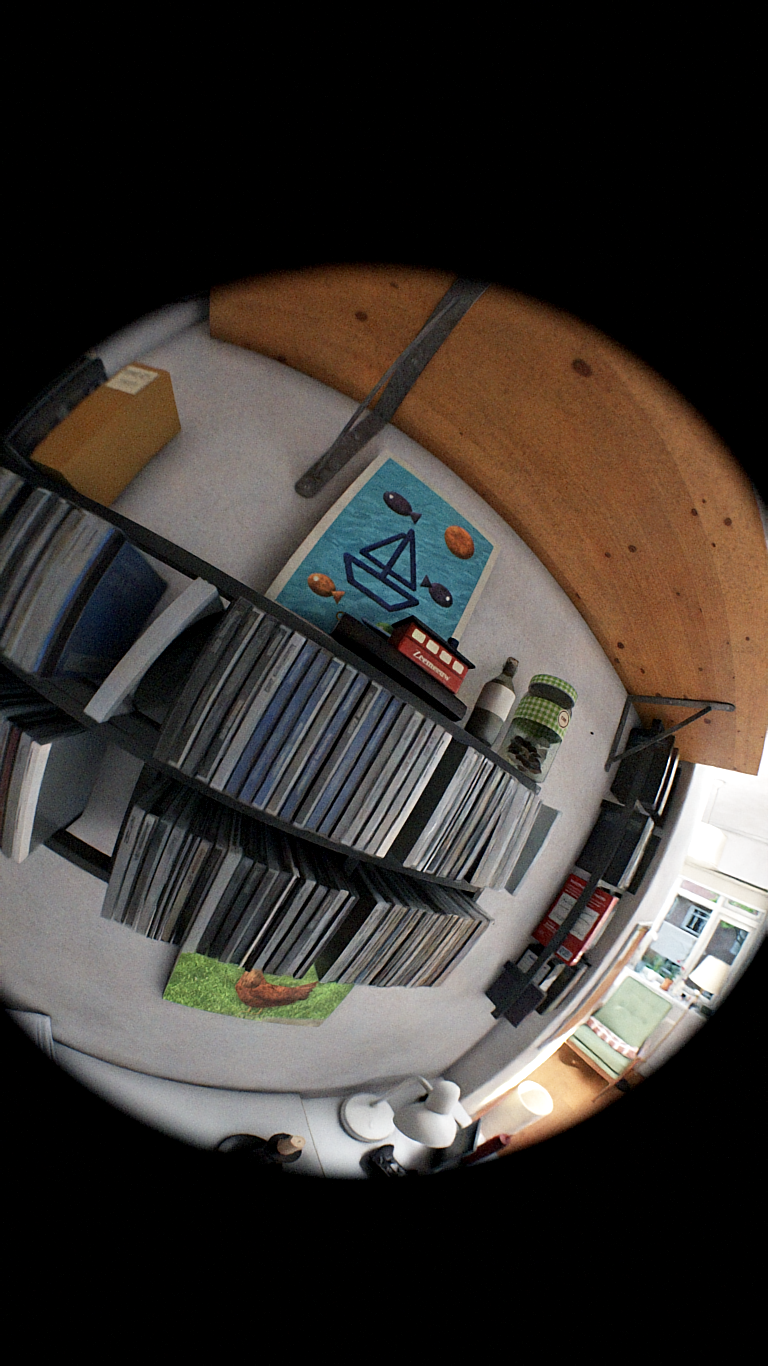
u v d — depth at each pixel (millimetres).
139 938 302
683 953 1484
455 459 349
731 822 1485
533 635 461
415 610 340
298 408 288
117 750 282
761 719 288
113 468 183
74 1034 242
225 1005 333
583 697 532
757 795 974
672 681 451
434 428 310
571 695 353
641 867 591
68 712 193
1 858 217
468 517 359
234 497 288
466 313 124
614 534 301
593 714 553
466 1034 624
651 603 351
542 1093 650
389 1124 374
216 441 265
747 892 1163
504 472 327
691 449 118
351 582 311
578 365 125
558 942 513
